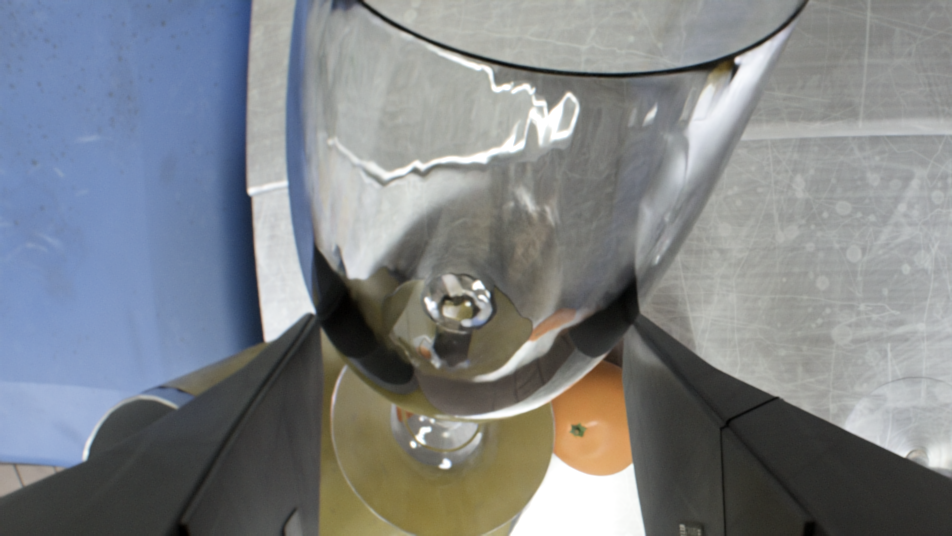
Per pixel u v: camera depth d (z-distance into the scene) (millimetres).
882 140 334
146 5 346
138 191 372
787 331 357
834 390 361
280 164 300
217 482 62
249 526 71
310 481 103
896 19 260
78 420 432
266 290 389
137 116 361
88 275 393
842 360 357
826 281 350
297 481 95
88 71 359
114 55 354
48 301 404
